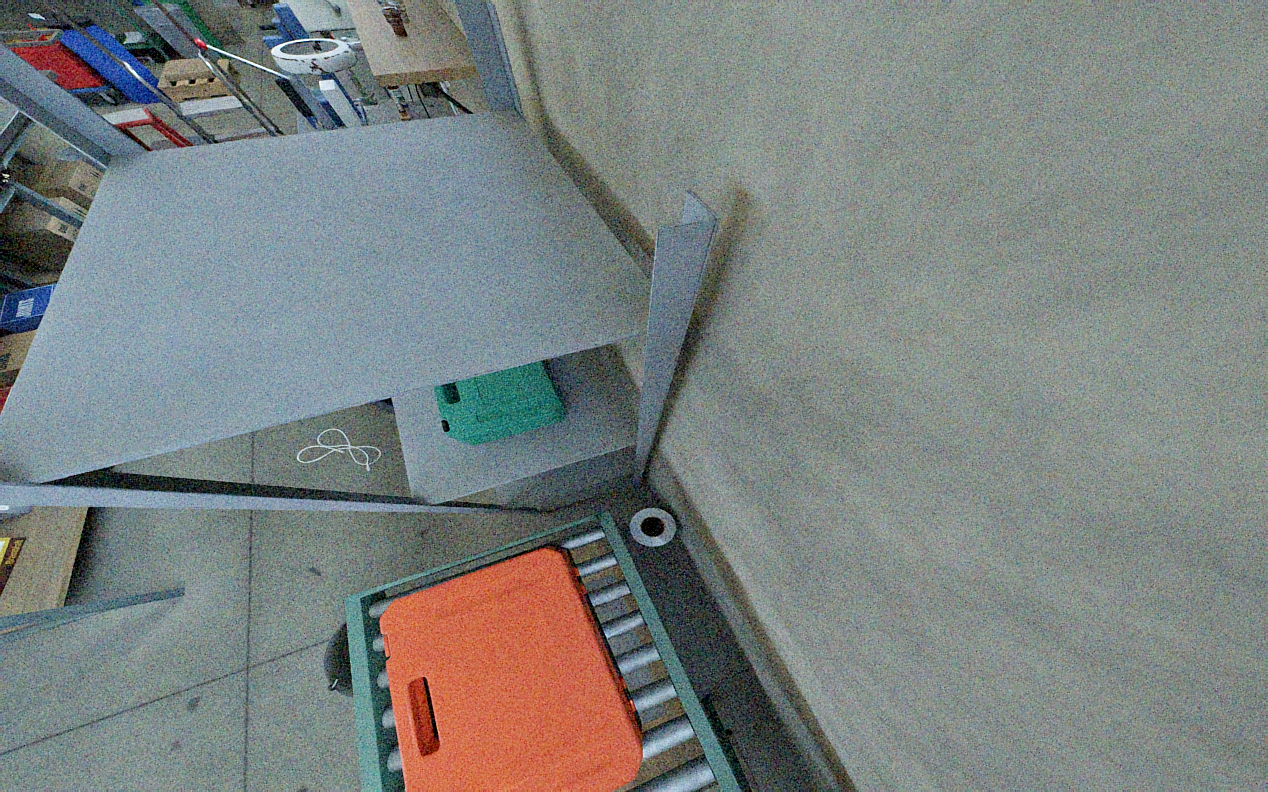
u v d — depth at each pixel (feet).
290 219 1.026
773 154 0.511
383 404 3.418
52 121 1.054
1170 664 0.355
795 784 3.557
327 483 5.021
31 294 5.383
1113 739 0.445
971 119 0.307
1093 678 0.433
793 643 1.656
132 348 0.780
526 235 1.008
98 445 0.663
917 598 0.672
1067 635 0.438
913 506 0.574
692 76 0.587
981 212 0.329
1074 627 0.425
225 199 1.070
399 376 0.755
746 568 1.831
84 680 3.866
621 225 1.212
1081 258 0.285
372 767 1.758
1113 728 0.438
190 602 4.255
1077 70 0.247
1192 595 0.316
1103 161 0.254
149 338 0.795
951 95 0.311
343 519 4.775
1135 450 0.307
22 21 11.773
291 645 4.059
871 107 0.371
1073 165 0.268
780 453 0.910
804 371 0.671
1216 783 0.365
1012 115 0.284
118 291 0.867
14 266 6.062
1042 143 0.276
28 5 11.542
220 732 3.673
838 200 0.452
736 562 1.985
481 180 1.150
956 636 0.621
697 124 0.629
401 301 0.867
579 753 1.620
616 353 2.446
